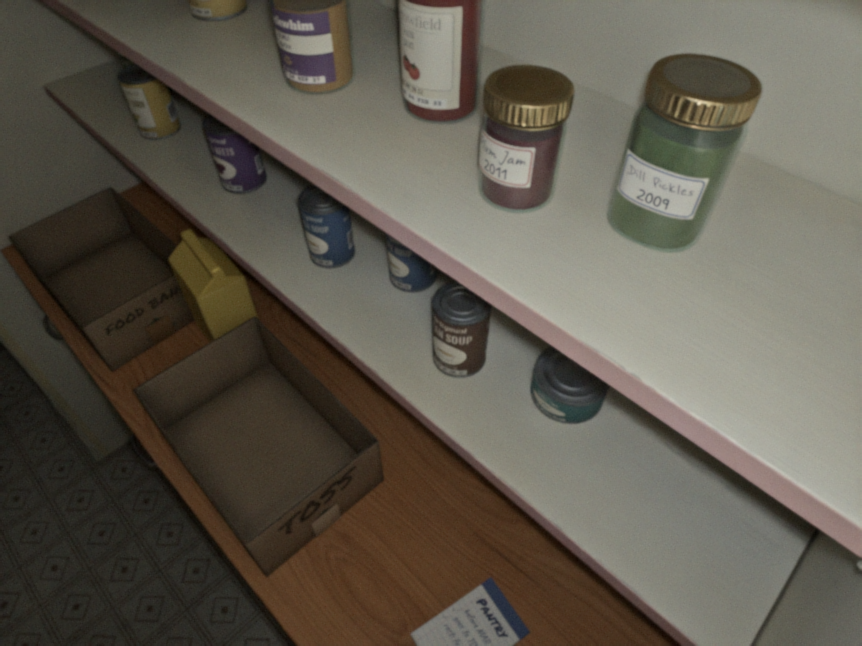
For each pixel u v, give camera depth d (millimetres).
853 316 418
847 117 480
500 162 461
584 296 432
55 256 1262
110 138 1076
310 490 942
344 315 782
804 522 591
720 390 376
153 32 747
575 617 818
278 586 847
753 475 353
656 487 619
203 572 1687
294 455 984
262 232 895
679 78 389
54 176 1345
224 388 1067
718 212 497
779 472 339
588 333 408
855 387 377
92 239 1306
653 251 464
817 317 418
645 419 674
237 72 669
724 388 377
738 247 468
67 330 1172
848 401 370
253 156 927
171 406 997
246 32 742
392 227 501
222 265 1010
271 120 597
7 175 1269
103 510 1810
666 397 374
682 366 389
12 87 1186
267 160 1023
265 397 1060
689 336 406
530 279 444
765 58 501
